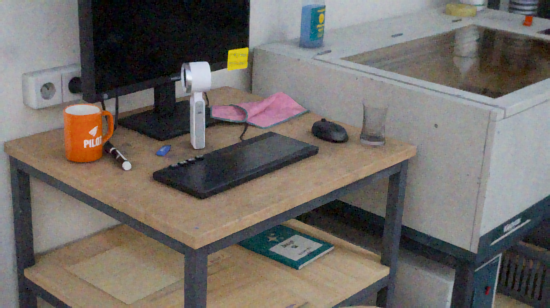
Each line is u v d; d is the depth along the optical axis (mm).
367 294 1937
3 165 1855
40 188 1946
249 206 1553
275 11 2381
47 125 1912
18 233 1881
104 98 1780
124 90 1823
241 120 1978
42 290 1866
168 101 1975
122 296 1804
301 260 1977
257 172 1677
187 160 1699
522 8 2918
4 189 1874
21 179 1834
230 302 1794
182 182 1605
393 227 1948
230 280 1882
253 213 1527
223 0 1975
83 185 1631
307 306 1803
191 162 1695
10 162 1831
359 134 1954
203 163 1700
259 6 2326
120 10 1755
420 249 2073
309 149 1802
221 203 1561
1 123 1822
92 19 1708
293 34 2467
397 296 2277
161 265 1939
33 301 1951
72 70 1867
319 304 1813
